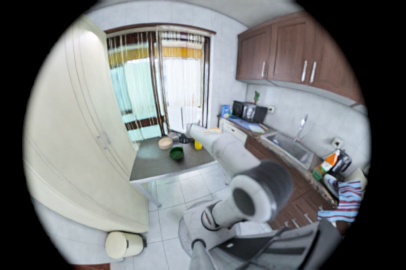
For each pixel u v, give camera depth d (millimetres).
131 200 617
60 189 105
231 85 1119
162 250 555
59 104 120
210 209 345
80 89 223
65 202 118
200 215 487
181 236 561
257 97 1106
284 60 408
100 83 384
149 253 502
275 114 917
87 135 306
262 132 840
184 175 1456
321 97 346
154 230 727
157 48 655
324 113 361
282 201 80
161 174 634
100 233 346
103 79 408
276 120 925
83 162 257
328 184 209
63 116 149
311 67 241
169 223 821
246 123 1065
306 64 258
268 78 632
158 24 402
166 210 955
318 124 443
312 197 293
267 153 687
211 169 1566
